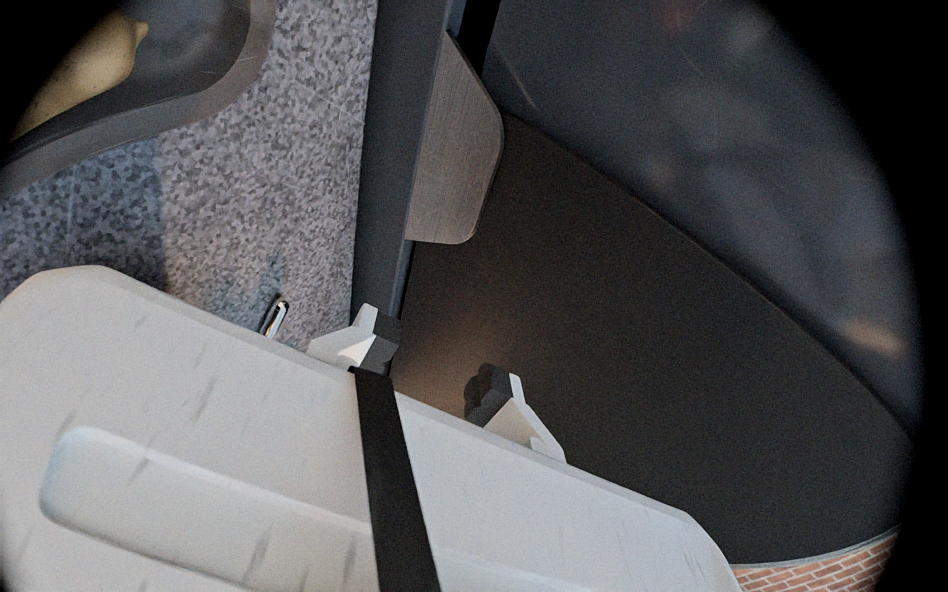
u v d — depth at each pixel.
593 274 0.184
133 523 0.057
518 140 0.174
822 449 0.149
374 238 0.267
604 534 0.106
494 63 0.172
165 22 0.113
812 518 0.164
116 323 0.075
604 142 0.160
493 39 0.167
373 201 0.249
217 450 0.069
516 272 0.212
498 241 0.210
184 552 0.058
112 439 0.062
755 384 0.157
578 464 0.254
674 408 0.189
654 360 0.184
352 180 0.231
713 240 0.151
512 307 0.226
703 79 0.126
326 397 0.090
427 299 0.272
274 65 0.154
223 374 0.080
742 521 0.192
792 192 0.125
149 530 0.057
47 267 0.137
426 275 0.261
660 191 0.156
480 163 0.187
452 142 0.191
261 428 0.077
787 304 0.144
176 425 0.068
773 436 0.162
